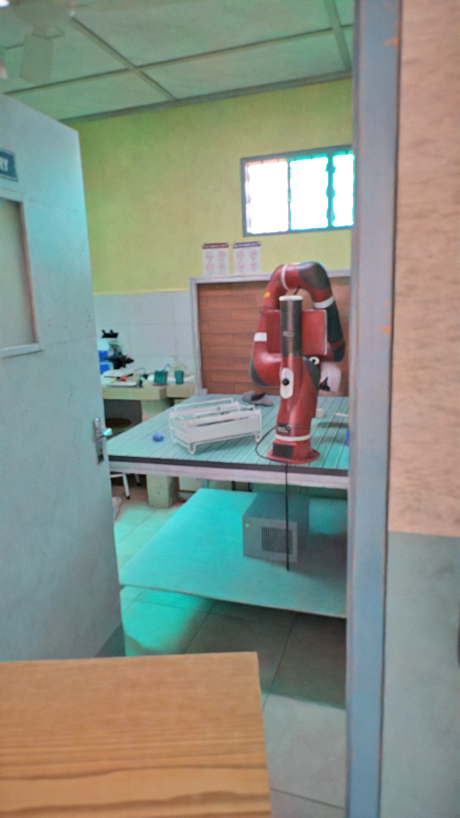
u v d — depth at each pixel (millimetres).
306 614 2494
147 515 3692
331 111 3484
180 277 4074
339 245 3649
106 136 4023
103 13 2585
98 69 3217
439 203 463
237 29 2796
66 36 2796
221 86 3560
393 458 524
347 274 2948
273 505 2657
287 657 2208
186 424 2317
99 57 3057
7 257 1482
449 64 439
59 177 1680
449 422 500
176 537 2813
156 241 4073
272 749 1768
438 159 456
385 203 473
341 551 2592
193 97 3719
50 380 1658
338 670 2121
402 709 580
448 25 433
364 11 447
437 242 470
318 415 2648
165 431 2519
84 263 1833
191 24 2725
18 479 1520
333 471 1912
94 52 2992
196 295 3269
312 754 1743
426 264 477
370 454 527
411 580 545
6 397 1464
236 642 2315
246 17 2678
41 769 822
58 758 841
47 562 1663
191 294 3252
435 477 515
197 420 2137
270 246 3802
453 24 432
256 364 2121
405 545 539
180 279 4077
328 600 2190
